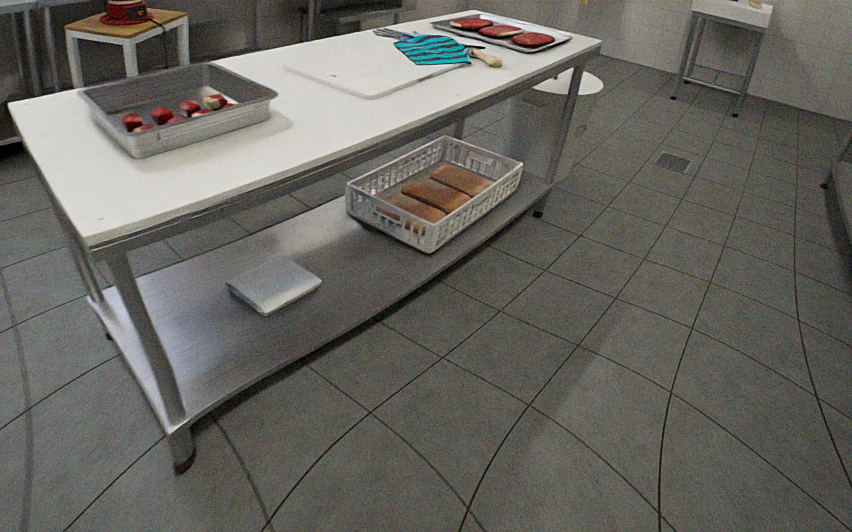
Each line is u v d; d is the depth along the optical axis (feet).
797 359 4.014
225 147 2.845
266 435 3.135
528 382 3.774
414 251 5.049
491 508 2.817
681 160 8.384
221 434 3.112
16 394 3.293
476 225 5.571
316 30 13.037
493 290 5.194
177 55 10.313
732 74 11.845
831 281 5.015
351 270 4.671
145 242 2.104
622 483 3.005
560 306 4.873
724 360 3.944
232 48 11.317
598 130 9.681
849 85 10.056
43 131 2.695
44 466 2.929
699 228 6.244
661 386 3.683
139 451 2.983
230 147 2.852
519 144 7.574
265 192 2.612
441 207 5.677
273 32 12.050
